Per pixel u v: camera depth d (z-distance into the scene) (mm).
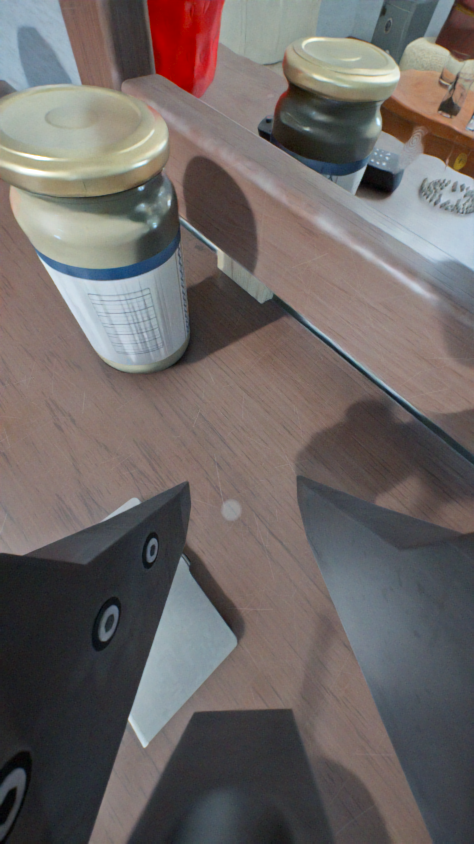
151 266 128
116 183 96
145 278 130
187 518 96
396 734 50
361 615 59
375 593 53
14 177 92
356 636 62
